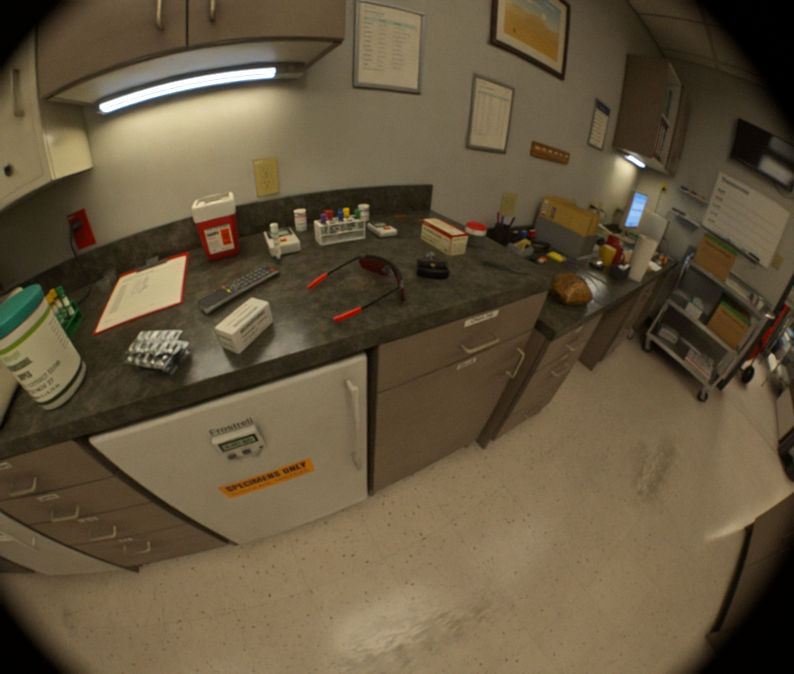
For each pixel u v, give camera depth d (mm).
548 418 1369
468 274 626
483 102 843
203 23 245
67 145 309
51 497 304
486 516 996
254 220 779
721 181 1027
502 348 744
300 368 440
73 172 354
